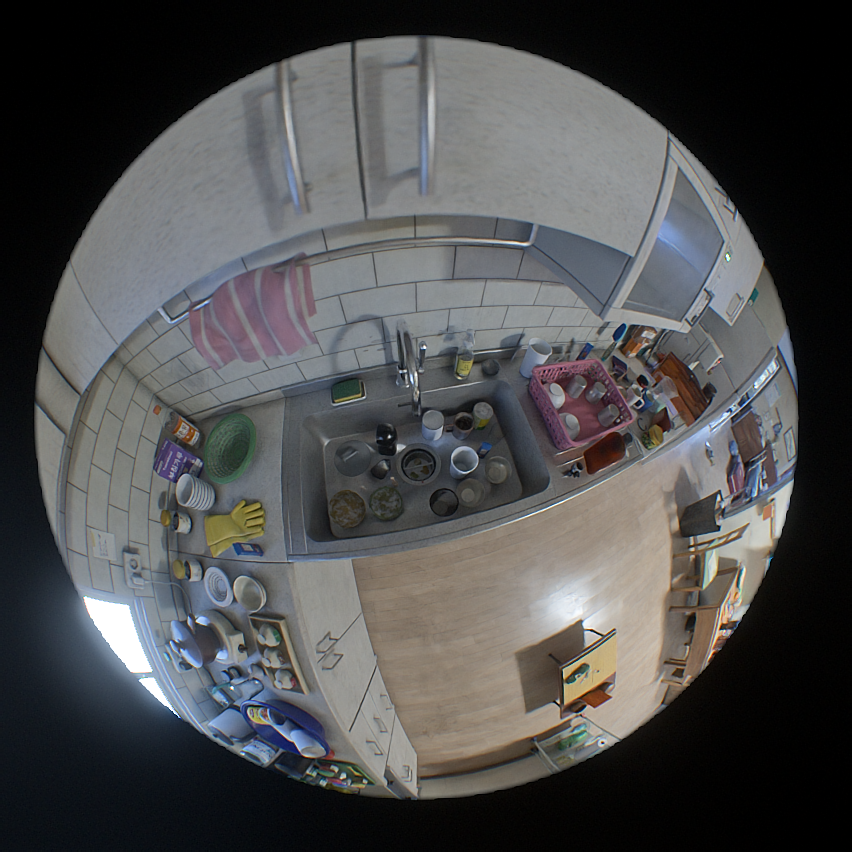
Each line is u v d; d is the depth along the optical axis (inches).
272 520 22.72
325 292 19.69
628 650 24.13
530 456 29.32
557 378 31.39
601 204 5.24
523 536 50.48
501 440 36.07
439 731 19.96
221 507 22.84
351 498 31.34
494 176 5.02
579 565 44.69
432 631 39.57
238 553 16.65
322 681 13.28
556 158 3.79
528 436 29.28
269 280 8.20
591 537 48.09
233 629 13.98
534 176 4.80
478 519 23.28
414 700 27.86
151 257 3.21
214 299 7.78
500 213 6.48
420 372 30.10
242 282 7.89
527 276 21.86
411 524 30.17
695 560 32.19
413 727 21.32
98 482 7.25
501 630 38.48
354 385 30.24
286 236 5.82
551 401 25.83
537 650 33.73
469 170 4.84
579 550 46.81
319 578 27.63
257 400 29.91
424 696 28.67
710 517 27.26
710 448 54.70
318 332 23.71
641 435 27.16
